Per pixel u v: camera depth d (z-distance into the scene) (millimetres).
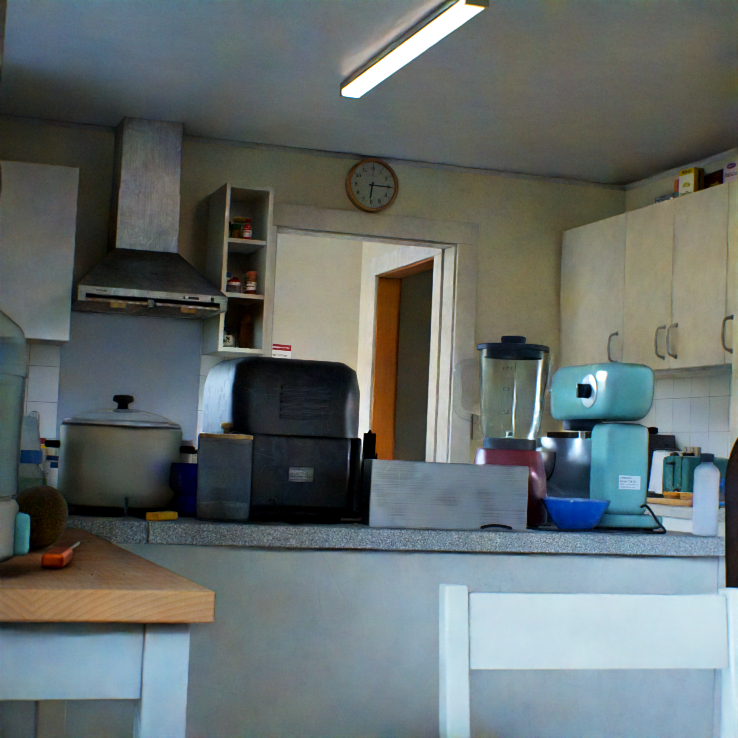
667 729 2802
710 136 5780
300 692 2565
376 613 2618
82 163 6054
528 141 6027
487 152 6277
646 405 2965
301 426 2747
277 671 2553
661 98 5225
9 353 5913
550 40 4575
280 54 4876
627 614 1635
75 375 5999
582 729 2742
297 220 6332
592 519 2811
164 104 5654
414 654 2638
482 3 4106
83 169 6055
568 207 6790
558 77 5009
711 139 5832
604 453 2954
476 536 2654
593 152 6179
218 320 5901
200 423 6161
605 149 6110
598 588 2766
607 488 2940
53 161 6015
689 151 6071
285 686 2556
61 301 5672
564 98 5293
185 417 6143
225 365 2819
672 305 5773
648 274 5973
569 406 3098
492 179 6668
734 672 1656
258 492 2709
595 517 2813
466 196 6621
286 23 4520
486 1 4111
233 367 2764
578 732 2739
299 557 2576
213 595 1397
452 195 6599
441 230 6553
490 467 2718
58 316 5666
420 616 2645
